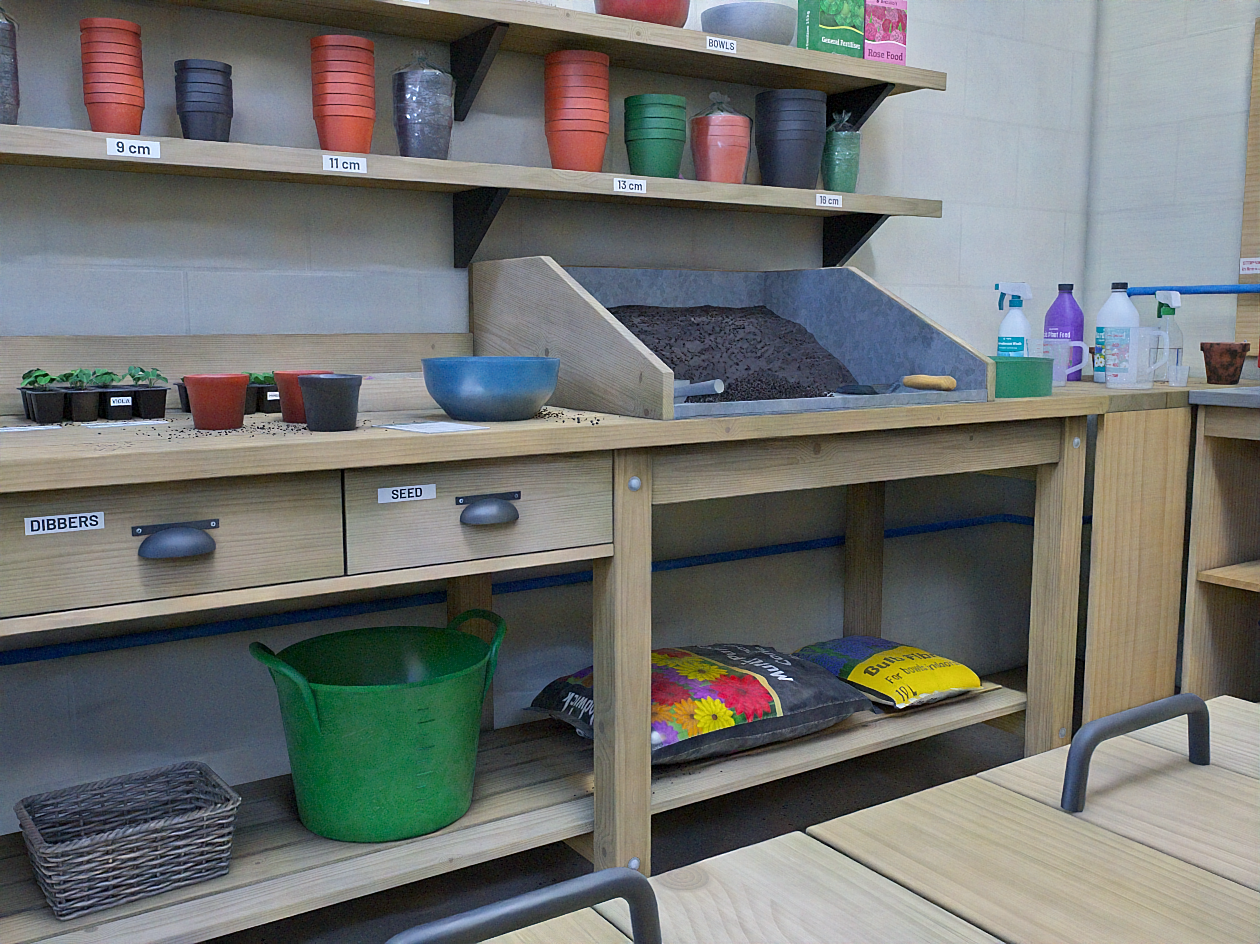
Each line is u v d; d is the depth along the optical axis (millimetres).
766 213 2783
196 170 1977
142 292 2037
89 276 1988
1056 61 3300
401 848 1830
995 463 2304
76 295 1980
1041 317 3382
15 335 1936
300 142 2160
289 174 2031
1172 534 2618
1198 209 3162
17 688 1994
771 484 1989
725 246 2726
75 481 1350
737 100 2701
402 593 2368
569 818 1940
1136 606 2570
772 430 1924
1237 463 2680
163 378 1852
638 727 1872
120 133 1837
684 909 472
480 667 1906
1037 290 3359
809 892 486
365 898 2097
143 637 2067
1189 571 2642
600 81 2271
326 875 1741
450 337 2321
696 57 2421
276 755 2258
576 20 2150
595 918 464
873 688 2454
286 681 1820
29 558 1362
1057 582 2441
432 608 2408
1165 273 3255
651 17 2307
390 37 2233
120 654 2080
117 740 2093
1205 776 609
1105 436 2443
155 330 2055
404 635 2118
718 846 2304
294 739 1852
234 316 2127
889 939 449
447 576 1661
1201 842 532
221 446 1446
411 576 1631
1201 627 2669
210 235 2090
